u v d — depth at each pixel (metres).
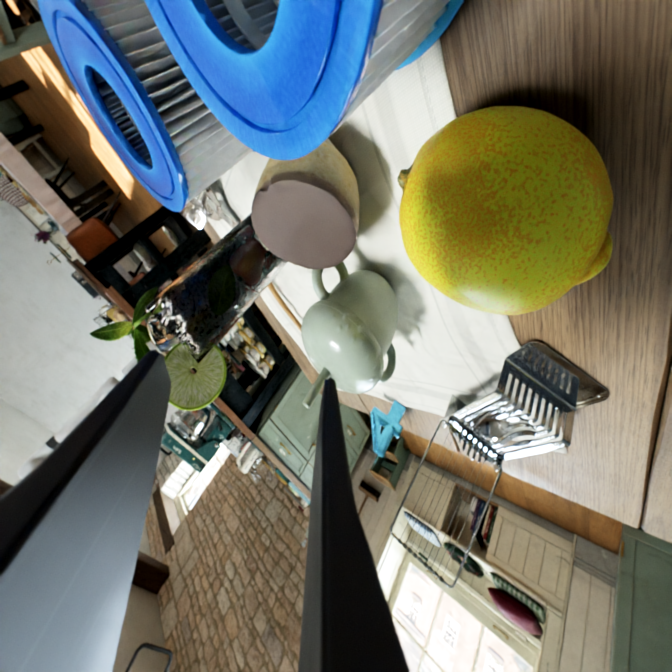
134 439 0.062
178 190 0.187
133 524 0.066
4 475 3.259
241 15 0.103
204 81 0.107
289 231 0.194
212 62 0.098
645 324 0.153
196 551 3.806
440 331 0.259
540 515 2.025
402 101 0.158
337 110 0.081
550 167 0.096
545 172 0.096
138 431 0.063
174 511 5.072
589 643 1.590
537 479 0.313
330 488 0.053
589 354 0.184
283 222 0.187
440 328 0.256
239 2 0.103
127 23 0.141
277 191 0.165
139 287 1.506
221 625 2.928
